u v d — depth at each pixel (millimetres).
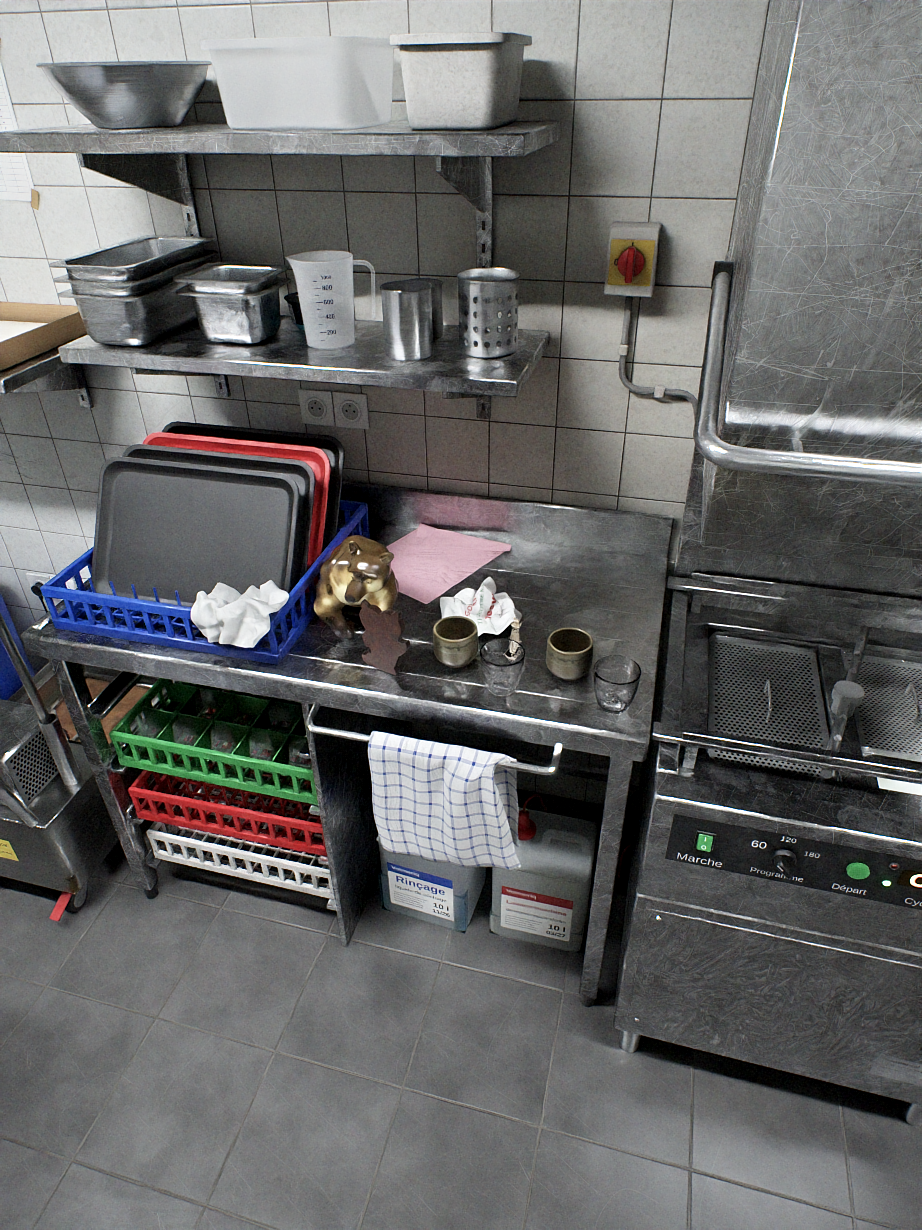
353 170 1544
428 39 1128
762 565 1681
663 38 1306
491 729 1380
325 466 1646
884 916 1258
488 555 1824
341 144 1207
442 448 1827
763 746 1282
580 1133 1616
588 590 1698
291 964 1931
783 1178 1546
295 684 1446
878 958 1313
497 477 1831
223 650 1515
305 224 1626
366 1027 1801
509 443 1776
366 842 1999
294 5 1417
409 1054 1751
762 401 882
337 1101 1673
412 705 1398
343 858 1841
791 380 862
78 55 1559
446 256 1588
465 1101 1669
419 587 1715
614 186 1443
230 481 1588
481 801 1379
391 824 1490
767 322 836
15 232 1806
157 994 1873
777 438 900
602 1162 1573
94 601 1532
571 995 1857
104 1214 1513
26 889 2120
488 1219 1498
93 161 1379
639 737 1309
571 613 1628
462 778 1349
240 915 2045
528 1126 1628
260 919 2035
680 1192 1529
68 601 1556
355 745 1814
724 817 1229
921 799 1296
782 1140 1600
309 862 2179
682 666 1511
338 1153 1592
